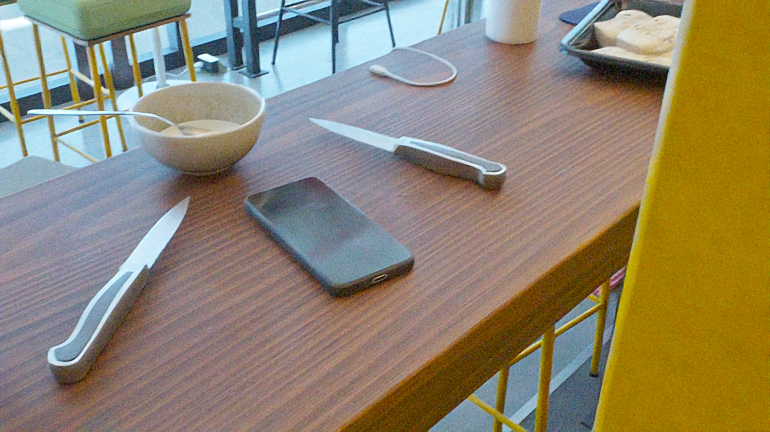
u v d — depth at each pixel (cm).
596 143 76.3
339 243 59.5
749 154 9.4
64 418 45.9
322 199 64.9
